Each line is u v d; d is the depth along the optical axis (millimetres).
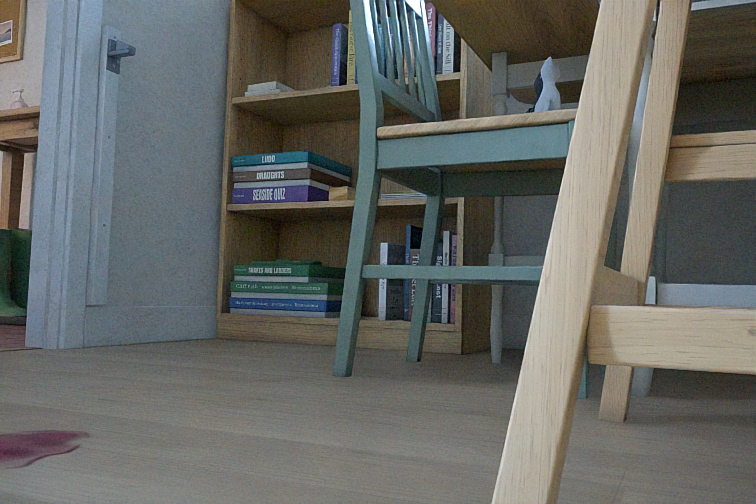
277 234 2361
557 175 1462
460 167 1488
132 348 1678
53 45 1661
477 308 1893
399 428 771
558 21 1409
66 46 1659
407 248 1879
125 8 1795
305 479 550
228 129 2119
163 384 1068
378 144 1238
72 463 578
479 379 1251
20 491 496
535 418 393
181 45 1991
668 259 1879
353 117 2253
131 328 1791
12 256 2750
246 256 2197
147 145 1866
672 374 1435
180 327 1962
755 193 1803
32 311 1639
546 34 1480
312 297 1972
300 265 1979
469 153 1155
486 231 1977
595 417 880
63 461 584
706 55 1331
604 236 413
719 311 378
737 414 937
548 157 1093
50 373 1161
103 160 1686
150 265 1875
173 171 1959
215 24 2132
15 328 2301
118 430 716
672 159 814
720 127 1850
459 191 1539
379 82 1269
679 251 1869
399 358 1618
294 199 2011
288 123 2358
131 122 1813
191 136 2029
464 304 1785
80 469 560
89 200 1667
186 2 2011
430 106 1573
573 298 404
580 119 435
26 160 2976
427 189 1494
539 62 1559
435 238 1550
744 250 1804
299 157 2007
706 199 1851
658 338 390
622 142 422
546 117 1088
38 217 1655
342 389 1070
